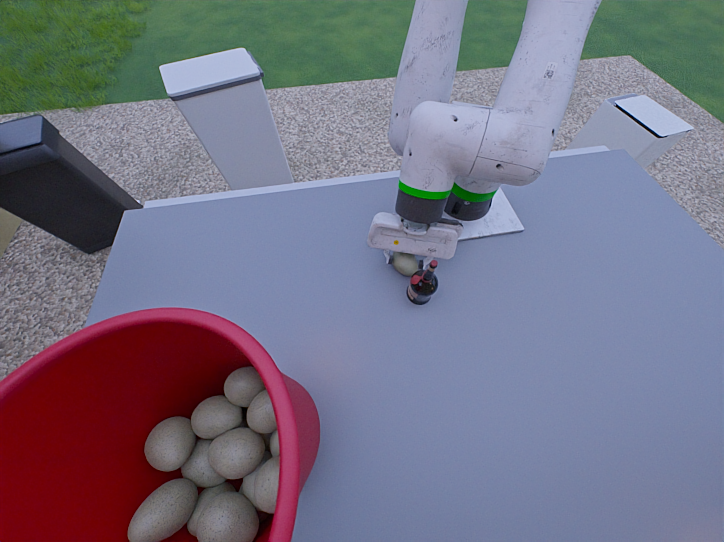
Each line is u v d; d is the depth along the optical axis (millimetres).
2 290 1471
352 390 514
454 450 467
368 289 618
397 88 530
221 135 1287
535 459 462
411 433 480
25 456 239
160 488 325
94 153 2038
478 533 415
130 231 696
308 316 586
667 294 616
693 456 465
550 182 792
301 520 421
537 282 629
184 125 2215
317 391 512
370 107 2356
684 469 456
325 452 465
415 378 525
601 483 446
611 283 629
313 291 615
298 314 588
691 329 576
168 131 2175
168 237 687
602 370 534
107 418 304
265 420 344
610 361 542
